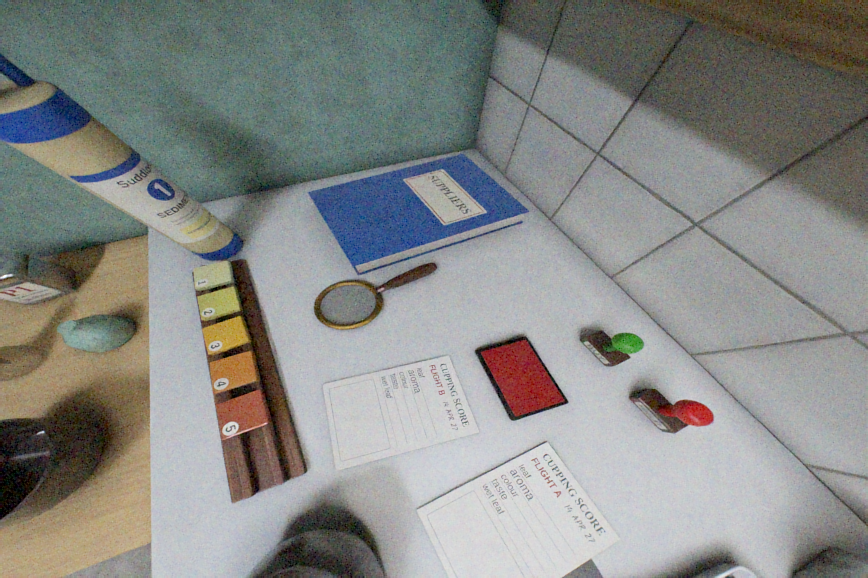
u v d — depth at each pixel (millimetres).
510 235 460
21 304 438
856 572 233
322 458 294
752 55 202
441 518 268
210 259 421
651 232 329
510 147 485
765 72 200
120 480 321
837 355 233
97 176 262
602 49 288
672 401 327
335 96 409
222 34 311
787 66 191
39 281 409
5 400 365
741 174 236
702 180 262
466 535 261
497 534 262
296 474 281
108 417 356
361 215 436
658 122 273
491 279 414
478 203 452
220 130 400
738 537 264
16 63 282
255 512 271
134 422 353
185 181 452
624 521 269
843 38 165
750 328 282
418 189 468
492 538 260
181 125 379
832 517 272
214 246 398
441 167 500
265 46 333
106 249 497
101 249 497
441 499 275
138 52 303
